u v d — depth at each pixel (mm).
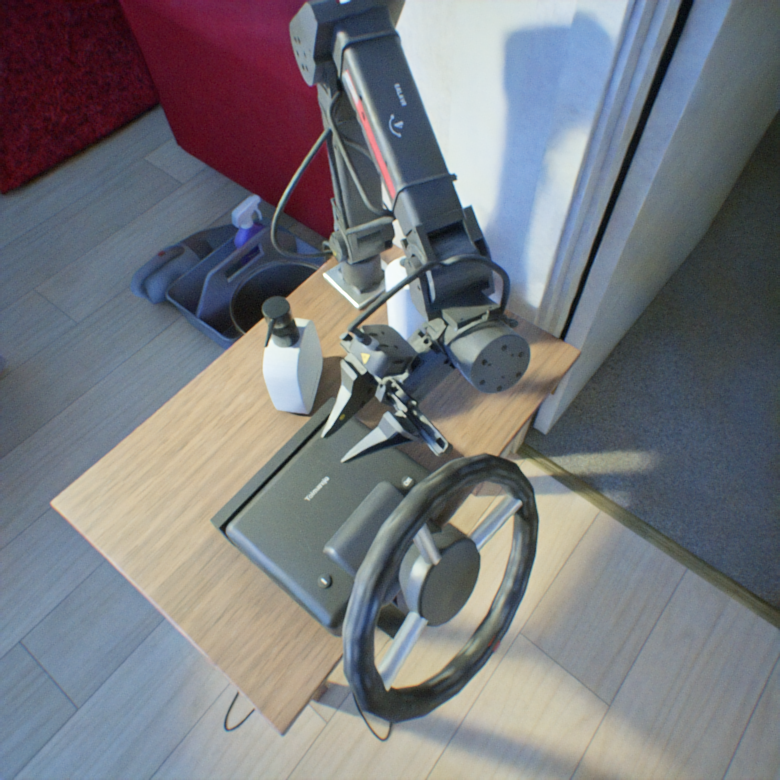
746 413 1515
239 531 695
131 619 1322
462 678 639
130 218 1925
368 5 556
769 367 1578
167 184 1998
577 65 652
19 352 1681
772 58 1018
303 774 1173
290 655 698
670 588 1315
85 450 1526
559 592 1316
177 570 750
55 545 1409
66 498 803
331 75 629
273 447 828
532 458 1468
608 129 706
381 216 815
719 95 861
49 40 2342
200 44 1506
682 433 1493
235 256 1558
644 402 1539
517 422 834
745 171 1929
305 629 711
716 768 1162
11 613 1340
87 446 1531
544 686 1230
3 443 1544
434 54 778
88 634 1311
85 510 794
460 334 580
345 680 1246
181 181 2003
